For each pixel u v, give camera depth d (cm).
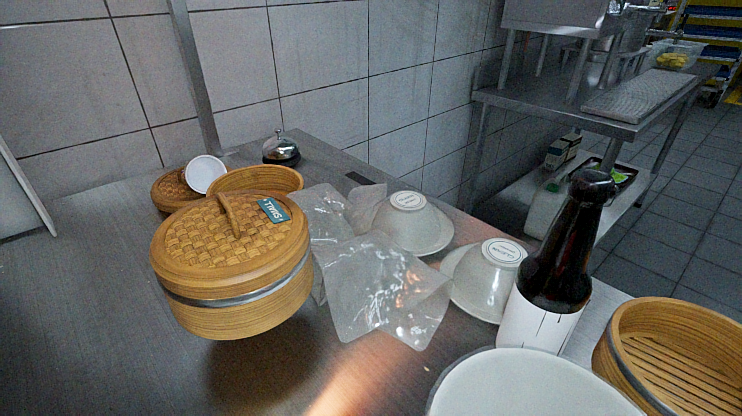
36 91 60.0
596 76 161.8
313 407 35.1
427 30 115.7
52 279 49.3
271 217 36.4
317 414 34.5
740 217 220.1
